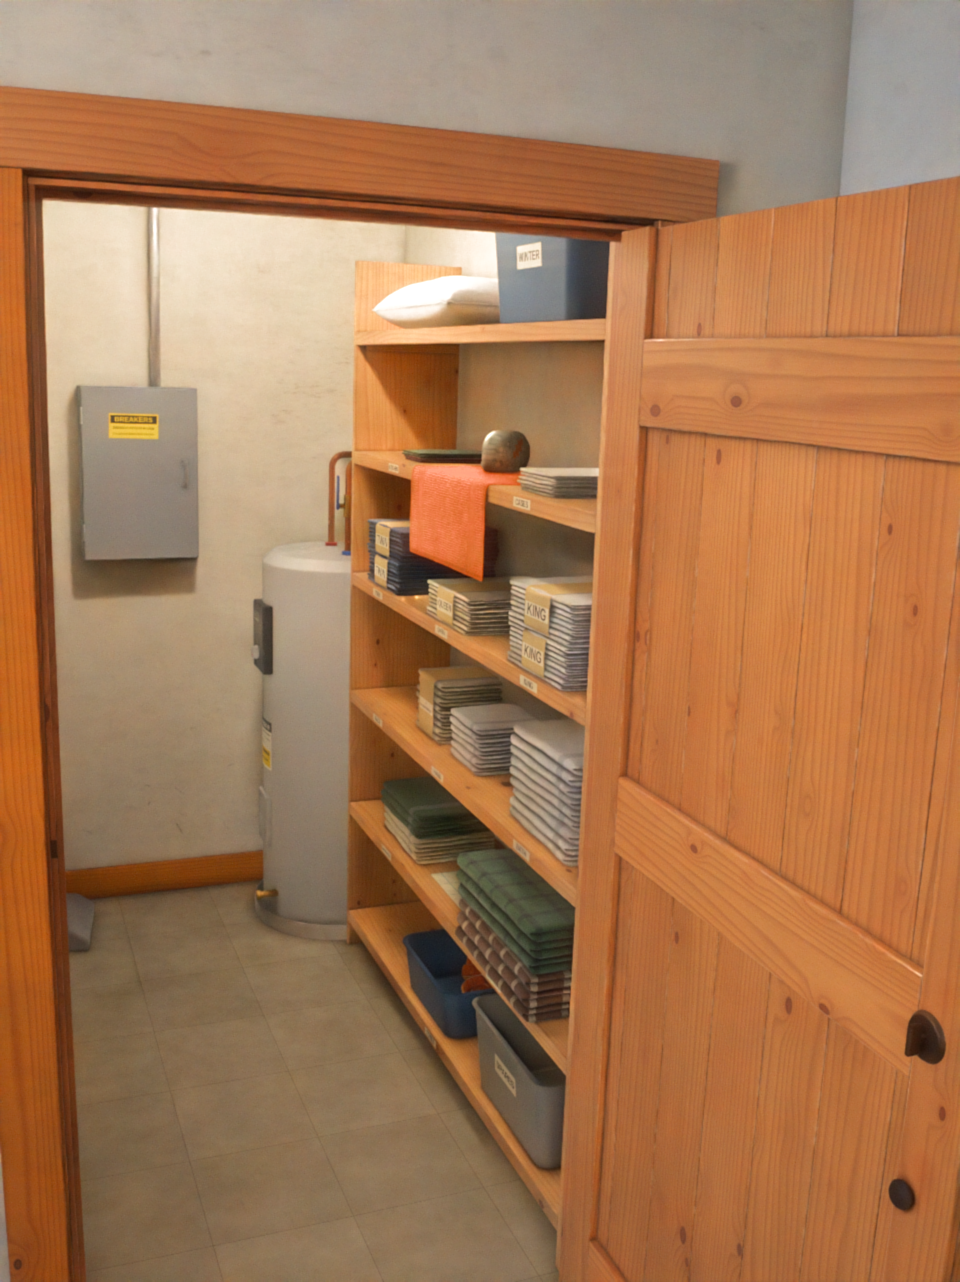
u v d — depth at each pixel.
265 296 4.043
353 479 3.661
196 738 4.256
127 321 3.900
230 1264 2.514
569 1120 2.370
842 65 2.029
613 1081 2.125
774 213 1.592
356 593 3.734
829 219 1.487
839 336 1.481
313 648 3.829
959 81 1.806
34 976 1.814
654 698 1.938
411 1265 2.534
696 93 1.943
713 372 1.711
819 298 1.513
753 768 1.693
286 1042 3.371
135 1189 2.735
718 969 1.797
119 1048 3.305
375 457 3.448
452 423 3.738
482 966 2.787
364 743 3.841
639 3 1.878
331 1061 3.286
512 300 2.584
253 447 4.129
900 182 1.937
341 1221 2.660
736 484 1.701
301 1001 3.594
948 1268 1.357
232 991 3.636
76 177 1.637
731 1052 1.773
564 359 3.084
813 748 1.566
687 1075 1.891
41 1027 1.833
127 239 3.851
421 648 3.848
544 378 3.197
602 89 1.884
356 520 3.688
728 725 1.746
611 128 1.902
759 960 1.670
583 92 1.874
